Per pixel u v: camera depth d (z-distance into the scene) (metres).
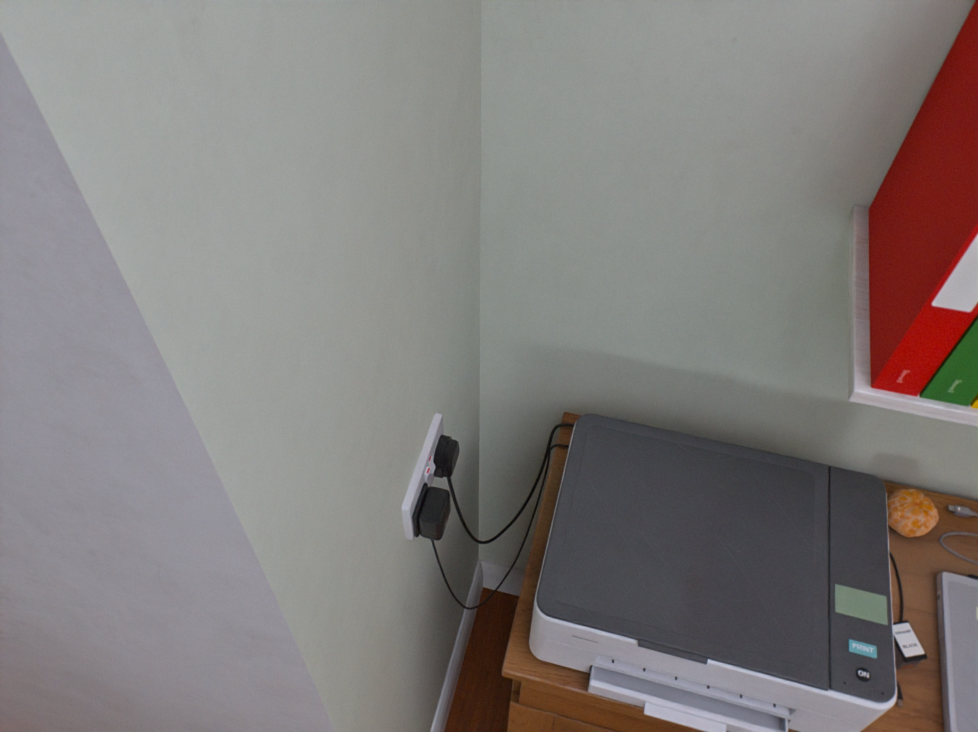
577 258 1.148
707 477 1.146
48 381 0.462
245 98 0.443
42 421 0.503
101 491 0.565
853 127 0.906
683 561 1.073
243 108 0.443
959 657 1.150
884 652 1.013
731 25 0.853
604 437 1.183
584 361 1.315
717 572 1.065
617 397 1.366
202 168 0.415
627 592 1.047
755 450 1.174
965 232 0.672
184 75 0.385
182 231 0.409
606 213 1.075
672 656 1.024
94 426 0.492
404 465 0.989
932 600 1.219
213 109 0.415
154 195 0.380
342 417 0.715
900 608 1.209
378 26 0.613
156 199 0.382
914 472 1.326
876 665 1.004
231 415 0.503
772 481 1.145
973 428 1.218
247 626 0.720
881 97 0.874
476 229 1.124
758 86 0.895
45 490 0.587
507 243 1.159
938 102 0.812
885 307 0.828
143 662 0.898
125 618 0.786
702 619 1.028
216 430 0.488
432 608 1.431
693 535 1.095
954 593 1.203
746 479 1.146
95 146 0.336
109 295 0.384
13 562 0.731
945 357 0.773
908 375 0.794
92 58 0.325
